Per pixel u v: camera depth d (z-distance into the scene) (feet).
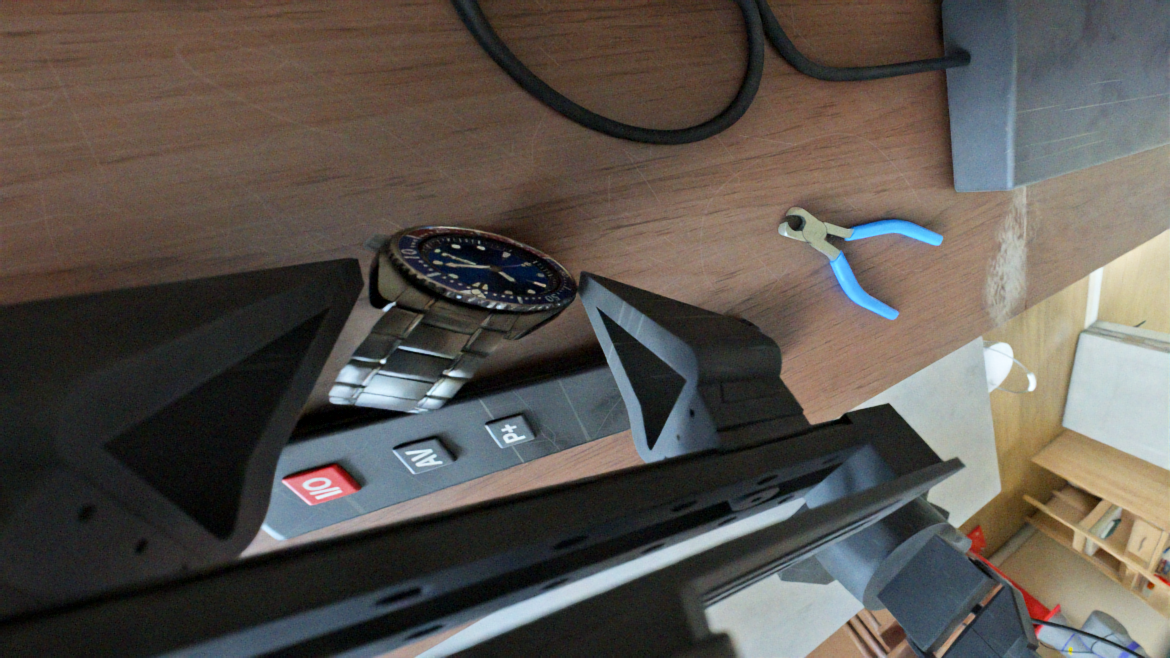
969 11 0.624
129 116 0.321
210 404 0.212
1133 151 0.914
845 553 1.197
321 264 0.275
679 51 0.501
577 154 0.485
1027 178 0.740
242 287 0.213
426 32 0.387
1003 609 1.021
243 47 0.337
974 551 8.217
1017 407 7.119
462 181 0.439
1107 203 1.237
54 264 0.327
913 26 0.661
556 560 0.208
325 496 0.421
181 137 0.337
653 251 0.574
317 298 0.254
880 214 0.772
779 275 0.701
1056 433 8.714
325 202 0.393
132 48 0.311
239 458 0.203
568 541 0.175
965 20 0.636
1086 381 7.656
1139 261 7.619
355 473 0.434
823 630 1.639
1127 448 7.593
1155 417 6.912
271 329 0.212
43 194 0.314
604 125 0.472
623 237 0.546
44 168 0.310
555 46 0.439
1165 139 0.975
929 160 0.787
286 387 0.231
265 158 0.364
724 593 0.215
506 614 0.847
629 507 0.177
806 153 0.643
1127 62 0.773
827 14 0.581
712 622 1.231
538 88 0.430
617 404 0.564
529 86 0.427
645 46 0.481
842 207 0.719
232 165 0.356
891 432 0.291
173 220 0.350
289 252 0.392
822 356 0.830
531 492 0.175
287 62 0.351
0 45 0.285
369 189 0.405
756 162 0.605
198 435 0.202
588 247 0.528
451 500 0.553
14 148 0.301
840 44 0.607
